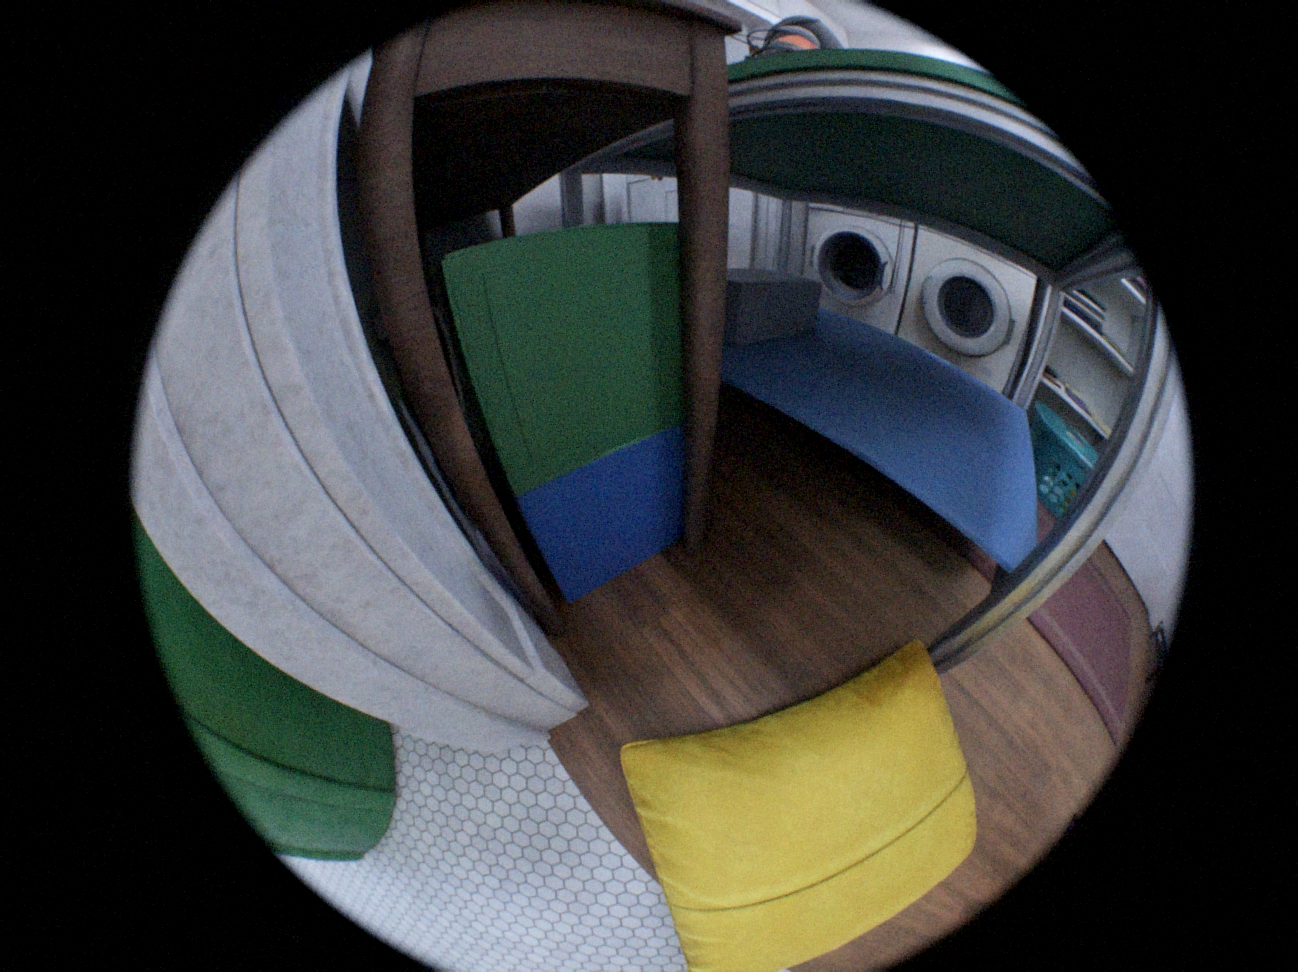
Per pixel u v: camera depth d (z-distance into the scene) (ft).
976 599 1.486
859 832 0.506
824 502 2.206
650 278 0.926
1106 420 1.462
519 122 0.478
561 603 1.699
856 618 1.555
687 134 0.555
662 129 1.031
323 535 0.274
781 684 1.345
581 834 0.829
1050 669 0.885
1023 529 0.958
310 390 0.208
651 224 0.800
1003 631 0.789
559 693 1.011
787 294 2.301
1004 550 0.896
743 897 0.411
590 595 1.740
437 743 1.047
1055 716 0.603
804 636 1.517
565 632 1.564
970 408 1.841
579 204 2.089
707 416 1.267
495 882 0.537
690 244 0.826
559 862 0.702
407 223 0.360
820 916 0.267
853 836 0.501
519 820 0.839
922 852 0.340
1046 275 1.055
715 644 1.525
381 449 0.429
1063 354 2.023
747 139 1.359
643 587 1.777
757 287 2.077
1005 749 0.688
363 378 0.391
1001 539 0.940
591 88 0.371
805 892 0.373
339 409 0.286
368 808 0.513
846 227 3.540
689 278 0.912
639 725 1.237
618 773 1.065
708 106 0.463
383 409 0.449
